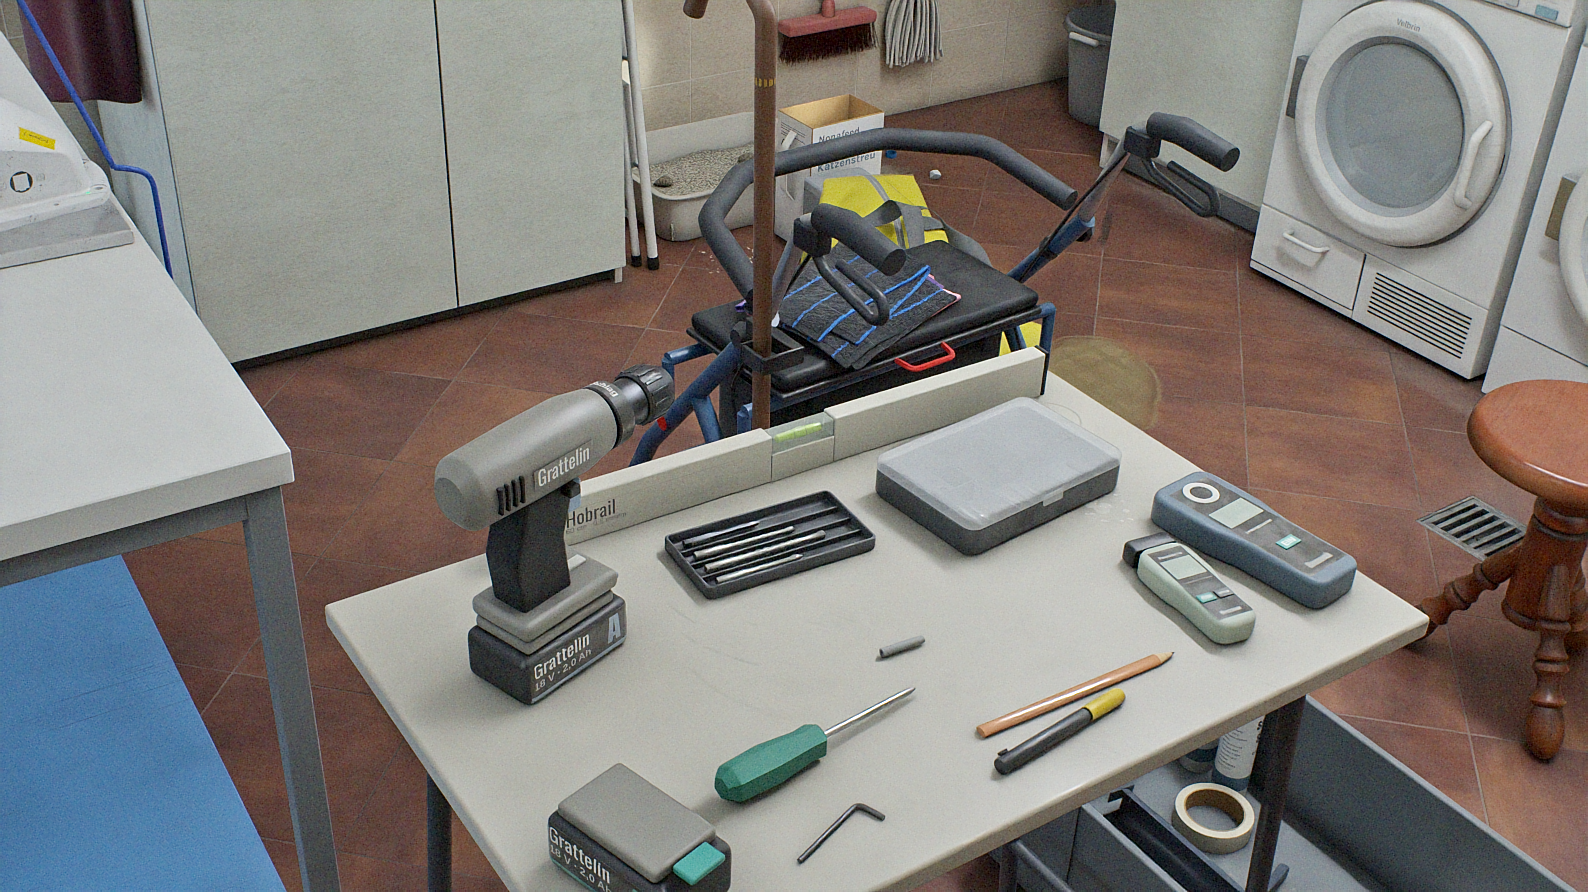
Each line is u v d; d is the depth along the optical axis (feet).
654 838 3.673
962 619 4.677
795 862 3.884
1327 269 11.872
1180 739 4.295
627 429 4.239
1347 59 11.150
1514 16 10.156
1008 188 13.700
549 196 11.283
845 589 4.775
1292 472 10.195
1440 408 10.916
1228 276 12.460
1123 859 6.547
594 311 11.635
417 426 10.285
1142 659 4.524
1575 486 7.424
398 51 10.205
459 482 3.893
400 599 4.663
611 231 11.697
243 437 4.845
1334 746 7.219
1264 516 4.986
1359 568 9.374
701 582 4.708
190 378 5.116
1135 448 5.474
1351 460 10.336
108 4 9.492
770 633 4.594
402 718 4.258
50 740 6.755
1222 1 12.470
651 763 4.145
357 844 7.351
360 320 10.920
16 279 5.623
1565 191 9.989
